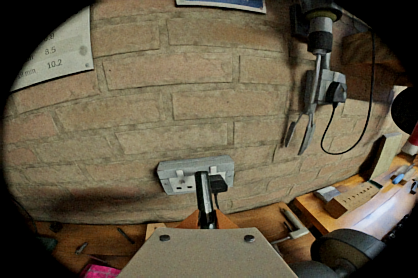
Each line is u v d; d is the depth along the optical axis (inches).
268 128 10.94
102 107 7.47
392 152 18.04
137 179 11.06
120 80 6.92
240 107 9.52
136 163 10.15
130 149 9.45
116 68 6.48
